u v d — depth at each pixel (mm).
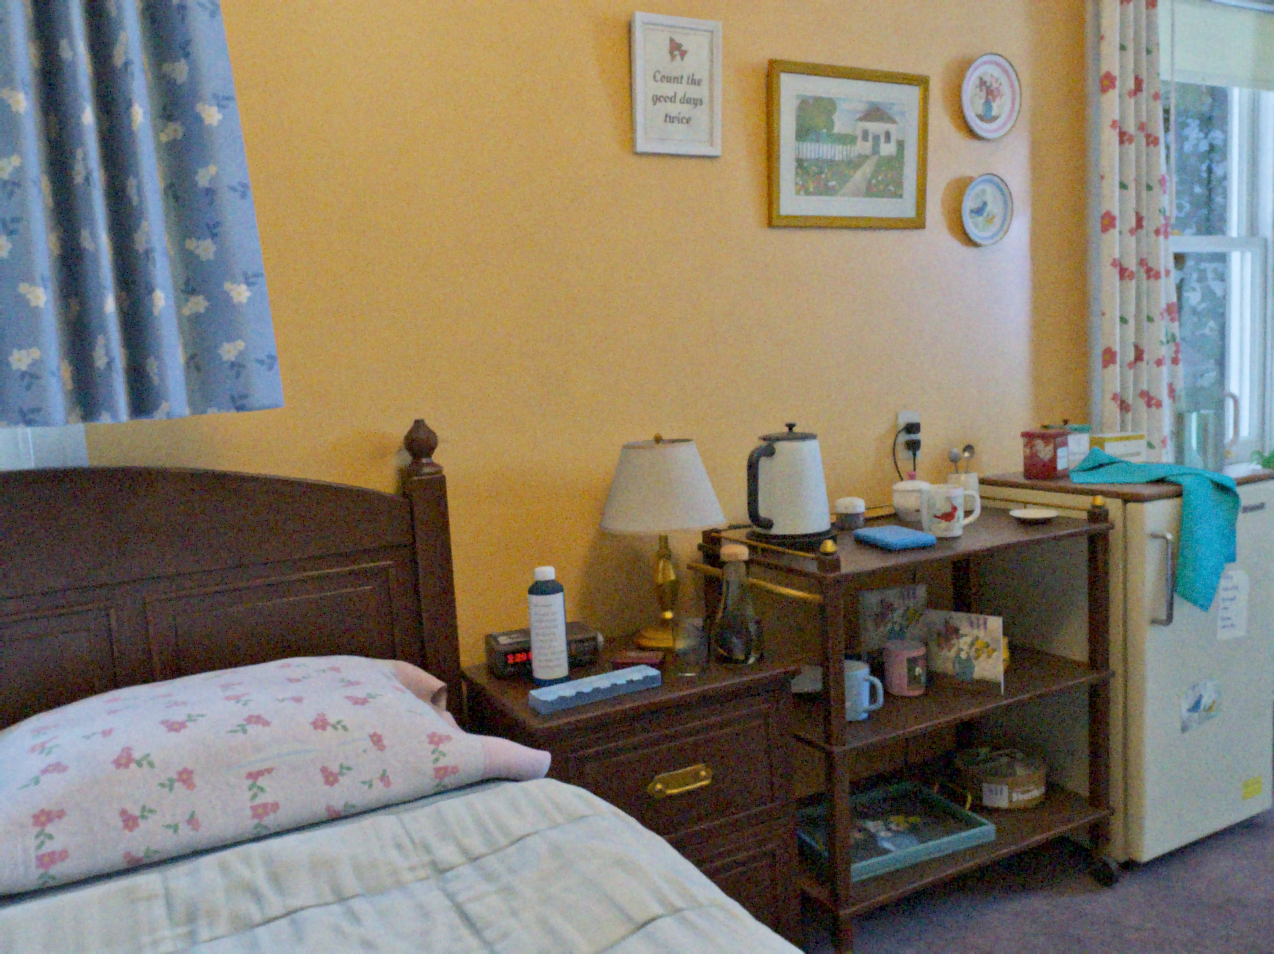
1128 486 2173
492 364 1935
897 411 2420
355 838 1125
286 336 1755
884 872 1952
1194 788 2237
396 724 1378
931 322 2449
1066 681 2080
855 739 1834
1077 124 2635
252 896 1032
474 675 1836
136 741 1260
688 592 2181
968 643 2053
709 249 2142
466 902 1007
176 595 1650
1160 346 2682
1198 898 2117
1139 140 2586
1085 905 2114
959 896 2175
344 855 1093
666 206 2086
